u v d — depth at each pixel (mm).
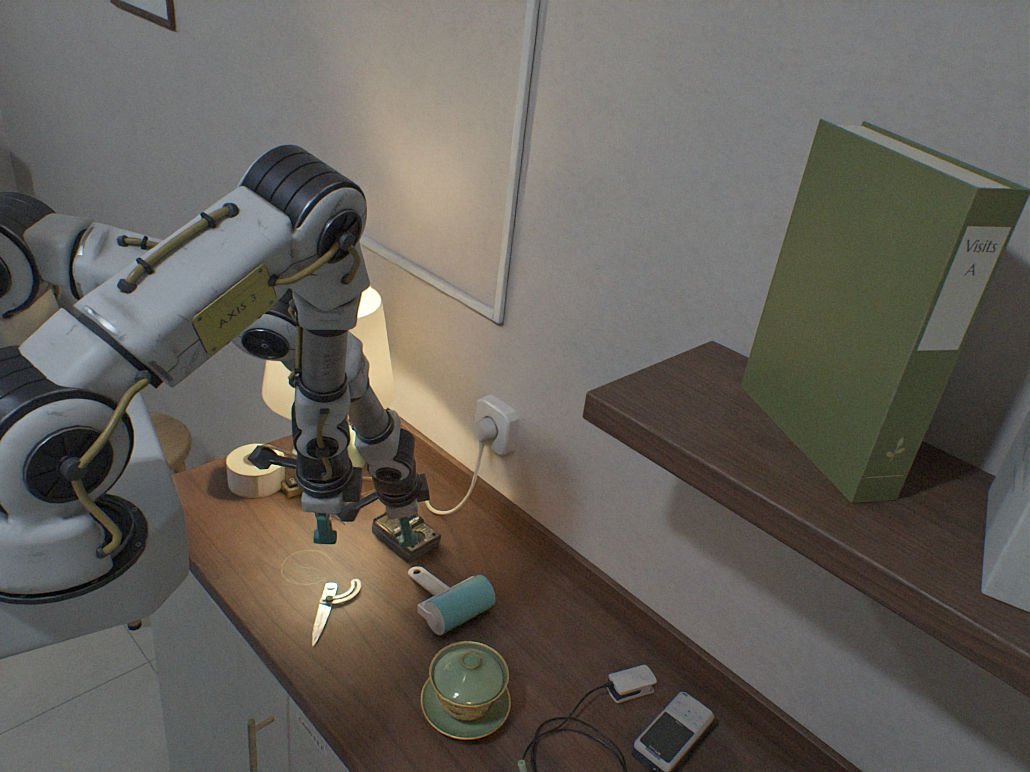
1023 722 891
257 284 674
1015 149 751
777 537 760
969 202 626
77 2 2231
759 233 955
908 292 688
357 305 818
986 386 823
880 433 727
